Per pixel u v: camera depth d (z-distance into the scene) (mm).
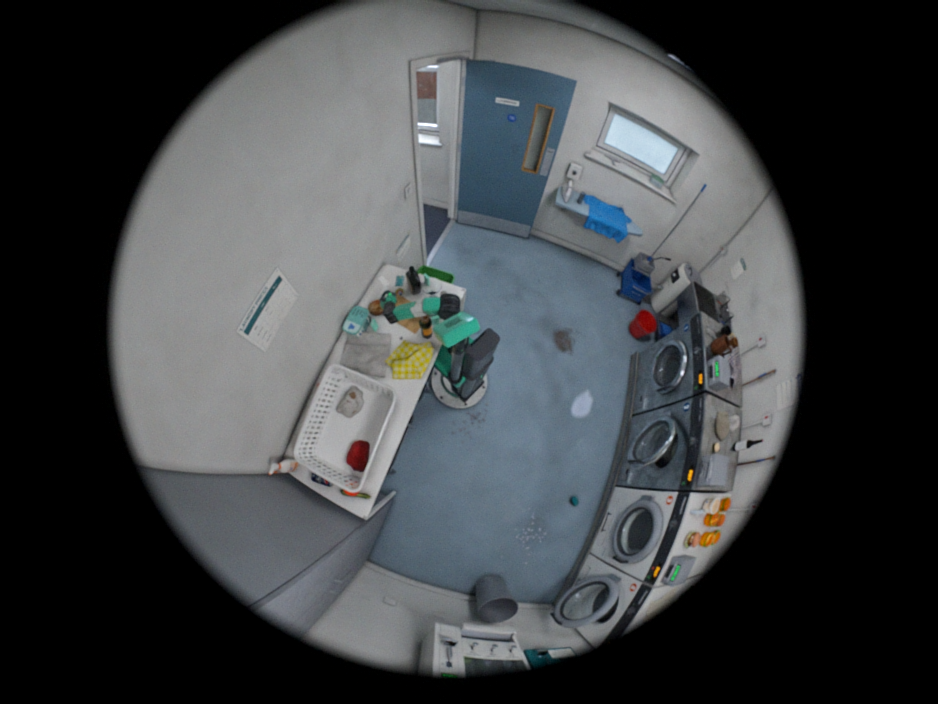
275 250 797
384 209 1461
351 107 764
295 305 1030
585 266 2943
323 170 844
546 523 1770
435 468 1986
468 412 2200
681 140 1210
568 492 1892
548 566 1565
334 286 1288
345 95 689
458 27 914
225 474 701
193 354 533
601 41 810
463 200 2782
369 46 575
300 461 1009
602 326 2600
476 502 1867
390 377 1417
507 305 2655
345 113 759
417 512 1811
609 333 2568
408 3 475
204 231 460
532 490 1912
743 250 1399
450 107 1816
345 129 819
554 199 2531
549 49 1088
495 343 1311
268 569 358
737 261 1509
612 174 1942
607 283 2855
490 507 1849
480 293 2702
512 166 2222
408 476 1945
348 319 1447
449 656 451
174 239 360
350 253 1317
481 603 1120
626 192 2027
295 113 546
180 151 245
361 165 1057
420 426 2134
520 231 2991
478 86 1515
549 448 2072
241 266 662
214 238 508
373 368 1427
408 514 1798
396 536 1698
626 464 1788
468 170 2393
